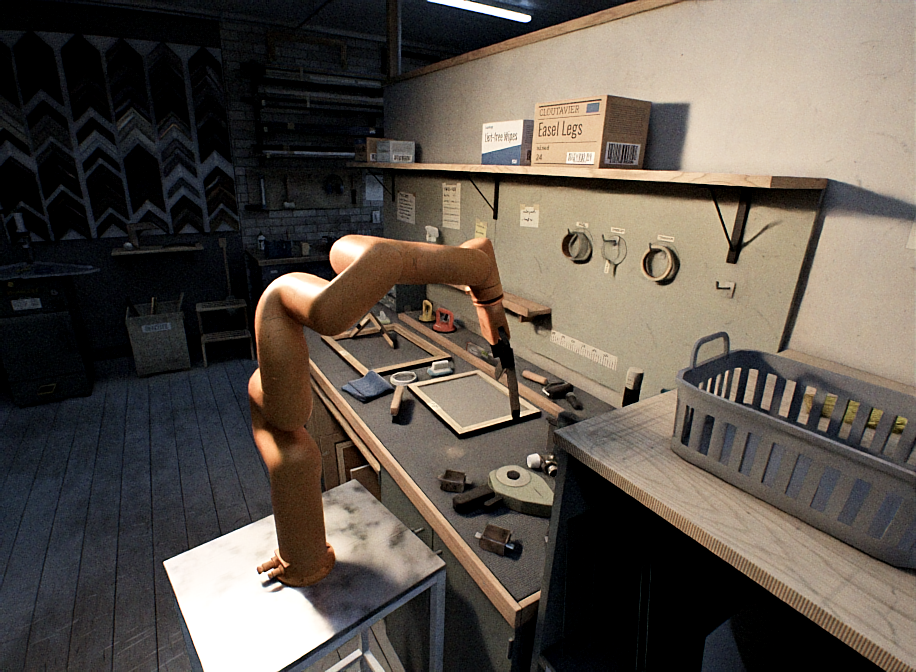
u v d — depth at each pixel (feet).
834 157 3.055
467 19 12.346
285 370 2.578
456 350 6.270
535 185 5.447
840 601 1.389
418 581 3.110
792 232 3.293
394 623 4.935
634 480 1.940
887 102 2.769
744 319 3.679
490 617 3.092
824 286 3.228
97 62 10.979
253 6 11.584
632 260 4.487
